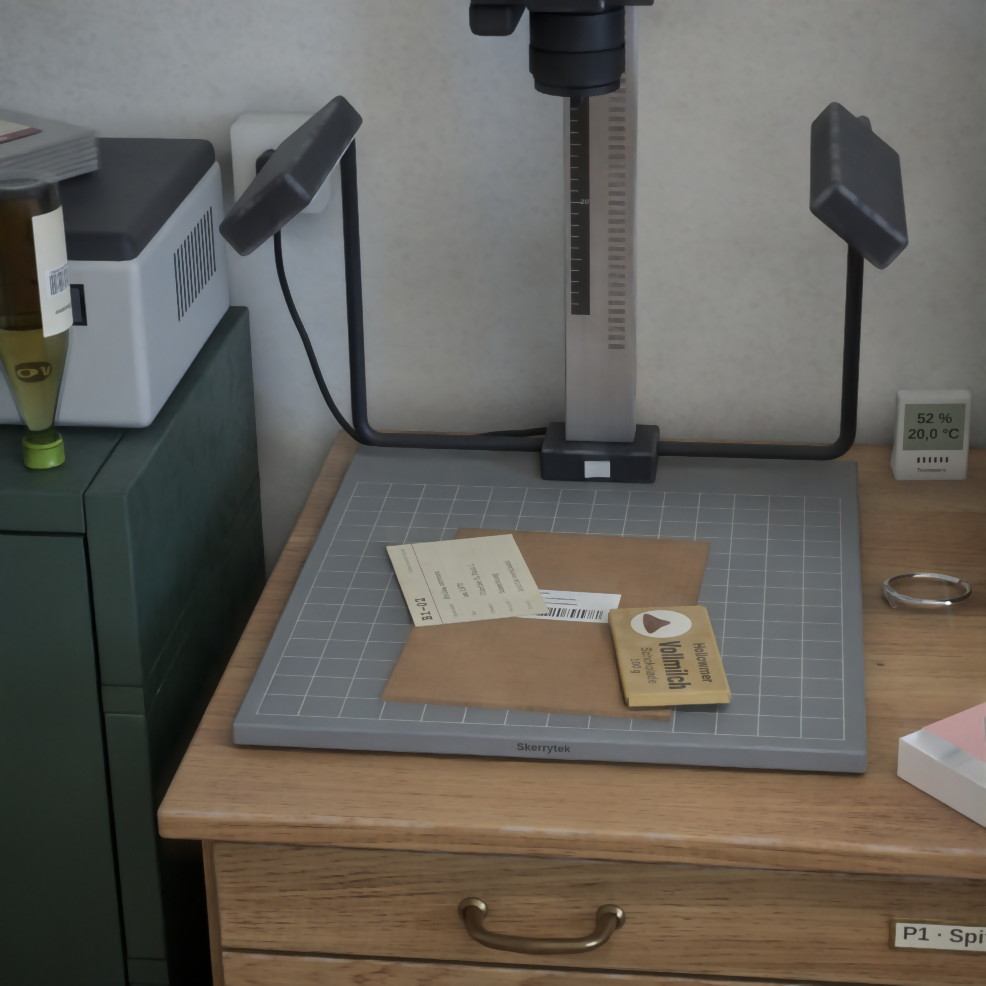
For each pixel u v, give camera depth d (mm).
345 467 2209
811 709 1732
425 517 2050
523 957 1699
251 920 1715
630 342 2075
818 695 1751
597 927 1656
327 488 2166
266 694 1768
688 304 2224
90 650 1921
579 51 1696
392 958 1720
